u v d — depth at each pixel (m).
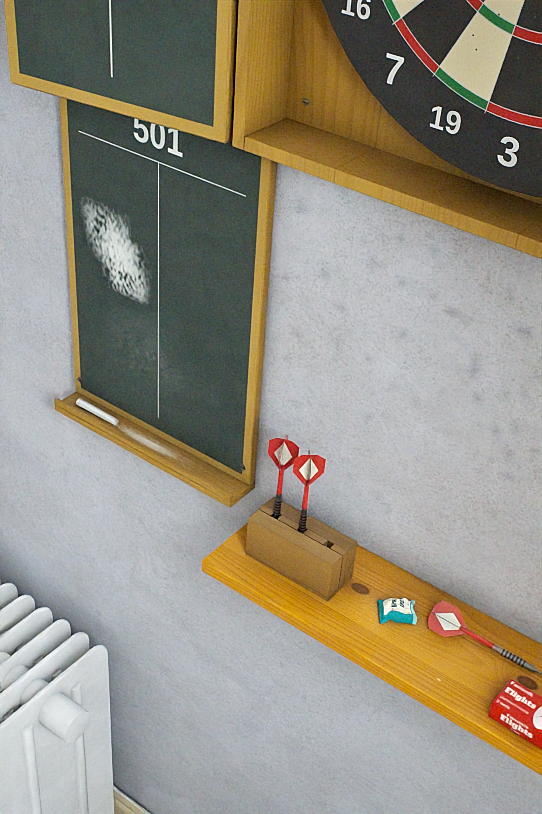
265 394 1.250
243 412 1.269
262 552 1.223
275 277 1.157
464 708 1.086
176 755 1.776
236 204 1.127
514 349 1.013
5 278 1.460
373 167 0.955
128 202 1.226
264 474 1.316
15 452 1.651
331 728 1.472
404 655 1.137
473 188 0.932
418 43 0.875
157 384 1.344
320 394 1.196
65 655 1.632
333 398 1.186
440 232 1.004
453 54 0.861
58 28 1.035
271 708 1.540
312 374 1.189
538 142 0.851
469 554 1.168
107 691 1.700
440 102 0.887
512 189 0.883
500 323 1.009
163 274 1.245
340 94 0.988
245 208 1.122
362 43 0.907
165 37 0.981
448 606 1.166
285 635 1.440
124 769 1.916
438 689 1.104
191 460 1.359
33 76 1.079
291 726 1.530
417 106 0.902
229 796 1.730
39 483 1.649
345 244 1.079
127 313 1.317
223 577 1.221
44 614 1.687
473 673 1.123
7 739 1.519
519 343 1.007
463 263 1.004
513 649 1.153
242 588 1.208
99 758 1.771
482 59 0.848
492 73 0.848
